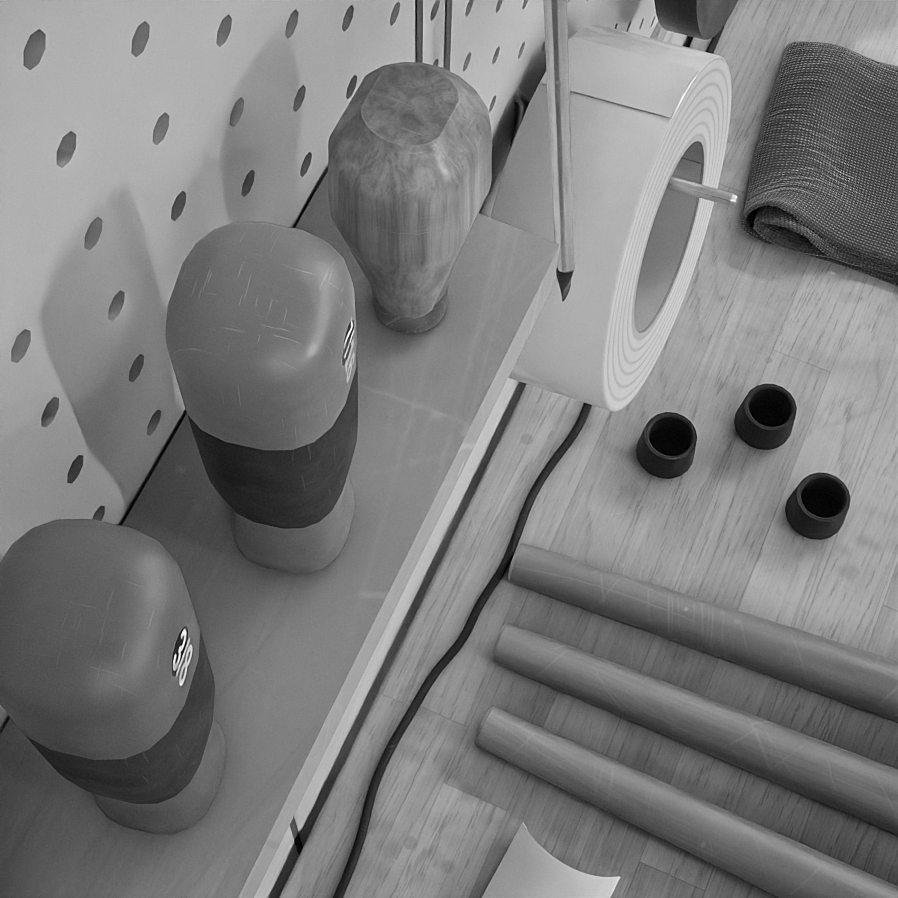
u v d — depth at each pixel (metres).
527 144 0.574
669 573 1.008
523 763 0.936
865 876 0.903
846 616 0.998
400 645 1.026
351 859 0.923
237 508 0.329
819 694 0.977
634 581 0.979
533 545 1.014
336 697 0.350
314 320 0.273
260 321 0.272
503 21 0.528
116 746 0.262
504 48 0.545
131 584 0.251
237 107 0.341
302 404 0.281
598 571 0.981
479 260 0.399
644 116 0.569
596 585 0.976
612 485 1.033
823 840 0.939
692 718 0.939
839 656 0.954
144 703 0.254
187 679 0.272
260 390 0.274
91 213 0.291
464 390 0.383
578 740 0.961
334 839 0.933
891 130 1.147
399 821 0.939
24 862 0.334
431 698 0.970
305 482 0.310
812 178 1.116
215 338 0.272
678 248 0.665
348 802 0.943
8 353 0.281
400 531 0.367
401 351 0.387
